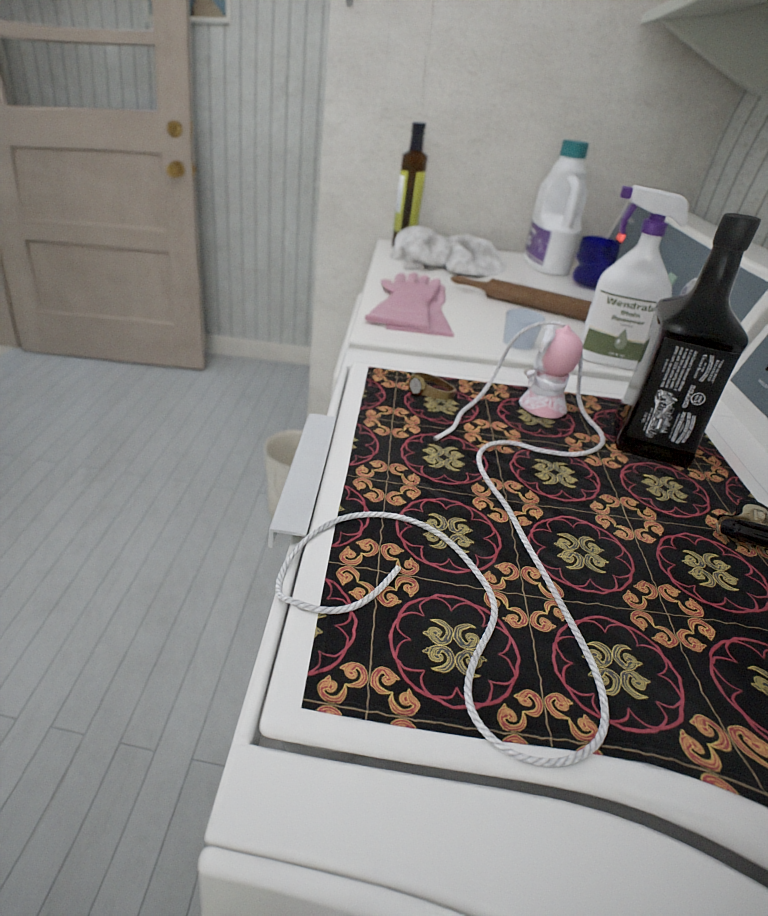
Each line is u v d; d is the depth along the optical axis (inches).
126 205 91.38
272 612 17.22
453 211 57.12
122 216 92.38
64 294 100.71
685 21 43.80
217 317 108.92
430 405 27.57
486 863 11.78
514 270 51.06
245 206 97.29
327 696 14.31
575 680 15.02
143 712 49.23
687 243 39.99
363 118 54.12
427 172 55.66
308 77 85.75
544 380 26.63
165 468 79.60
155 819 41.86
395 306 39.67
